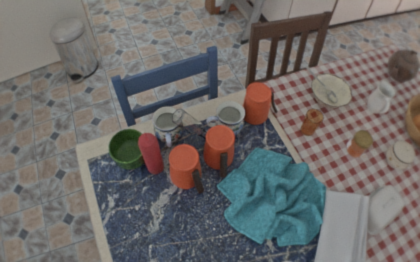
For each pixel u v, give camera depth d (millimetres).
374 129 1007
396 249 779
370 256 771
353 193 878
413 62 1040
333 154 951
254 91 932
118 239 801
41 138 1836
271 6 2220
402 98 1090
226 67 2177
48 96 2023
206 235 813
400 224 820
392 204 788
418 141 939
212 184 895
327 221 781
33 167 1723
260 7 2062
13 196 1616
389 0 2362
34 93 2039
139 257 776
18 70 2089
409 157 856
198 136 983
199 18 2489
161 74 984
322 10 2168
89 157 937
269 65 1265
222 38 2350
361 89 1107
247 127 1005
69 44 1814
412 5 2563
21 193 1629
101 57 2229
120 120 1917
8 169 1709
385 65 1188
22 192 1632
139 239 803
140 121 1914
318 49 1275
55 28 1804
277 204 807
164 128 989
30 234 1502
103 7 2591
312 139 981
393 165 893
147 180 898
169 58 2221
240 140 977
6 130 1865
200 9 2561
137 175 906
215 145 828
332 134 993
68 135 1851
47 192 1640
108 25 2442
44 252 1454
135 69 2159
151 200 865
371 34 2462
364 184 894
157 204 859
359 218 764
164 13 2526
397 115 1044
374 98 999
